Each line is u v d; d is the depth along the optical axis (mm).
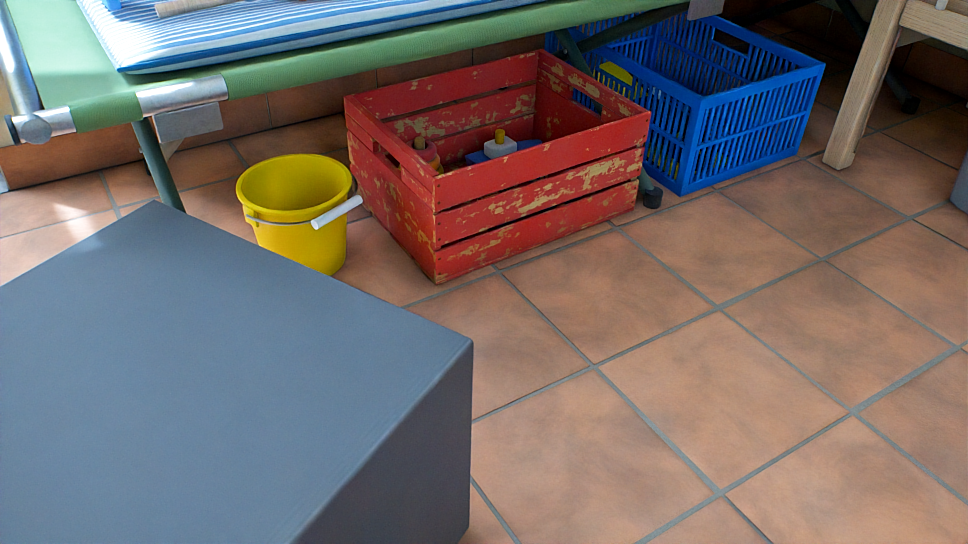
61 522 527
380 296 1186
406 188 1181
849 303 1204
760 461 957
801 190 1466
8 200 1363
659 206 1403
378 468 599
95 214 1340
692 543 862
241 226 1322
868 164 1553
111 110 767
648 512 894
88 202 1367
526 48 1845
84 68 868
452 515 800
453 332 688
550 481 923
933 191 1479
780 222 1379
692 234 1341
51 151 1386
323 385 633
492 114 1480
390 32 963
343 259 1237
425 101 1374
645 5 1079
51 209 1346
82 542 515
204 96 812
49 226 1308
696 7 1154
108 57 909
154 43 833
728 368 1082
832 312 1185
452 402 689
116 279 733
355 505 586
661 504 903
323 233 1149
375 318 700
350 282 1210
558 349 1103
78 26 993
